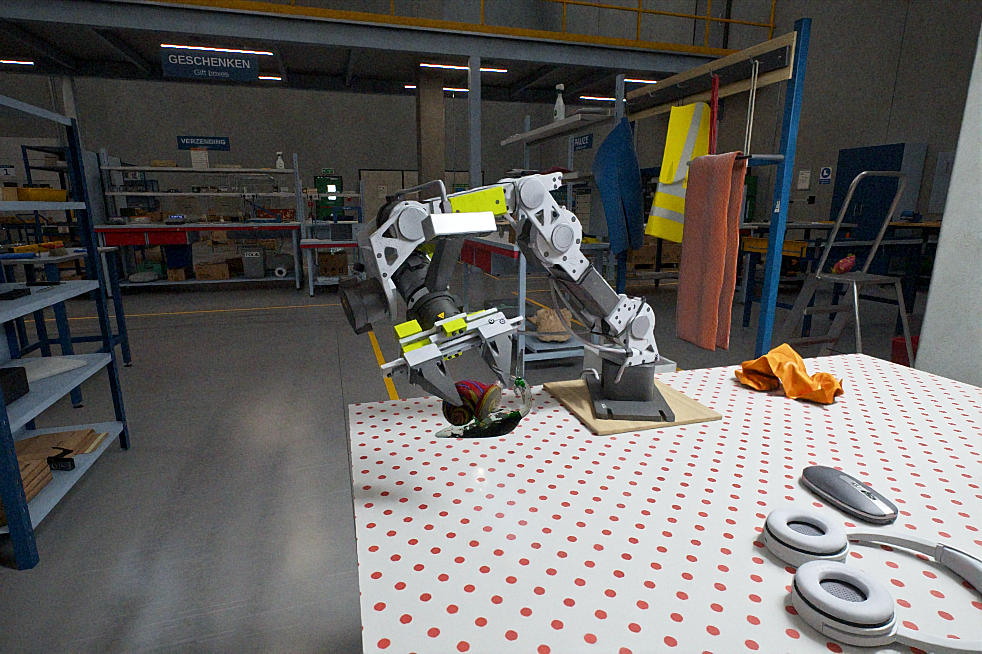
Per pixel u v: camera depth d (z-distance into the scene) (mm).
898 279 2602
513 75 10357
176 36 7918
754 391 1013
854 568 474
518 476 699
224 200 7551
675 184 2505
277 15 7069
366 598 483
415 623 454
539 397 984
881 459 744
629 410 872
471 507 628
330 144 17580
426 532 580
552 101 11740
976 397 980
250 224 6656
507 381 649
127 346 3727
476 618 460
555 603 477
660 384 1027
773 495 652
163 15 6762
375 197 13027
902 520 601
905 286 4409
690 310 2272
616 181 2823
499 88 11338
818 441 800
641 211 2906
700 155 2398
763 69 2000
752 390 1019
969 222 1506
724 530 583
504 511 619
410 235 665
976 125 1475
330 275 7251
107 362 2327
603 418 859
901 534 546
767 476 698
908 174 7125
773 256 2047
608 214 2848
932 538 568
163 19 6771
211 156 16643
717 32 10614
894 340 2819
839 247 4125
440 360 631
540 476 699
